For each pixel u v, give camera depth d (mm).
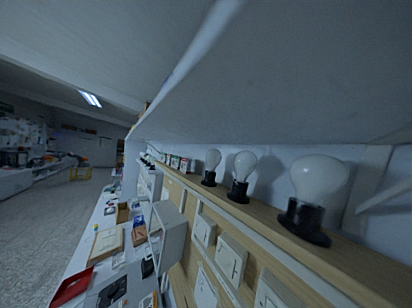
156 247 530
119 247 844
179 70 85
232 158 339
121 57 1143
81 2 800
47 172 3625
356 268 115
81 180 3955
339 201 175
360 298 99
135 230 1000
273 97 86
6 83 2825
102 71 1443
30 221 2012
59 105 3266
